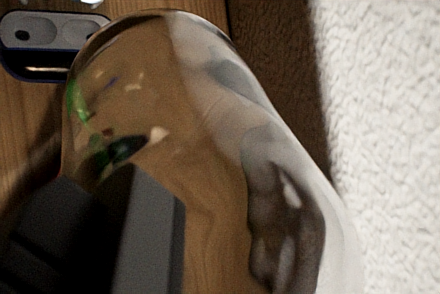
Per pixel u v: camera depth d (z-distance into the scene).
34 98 0.353
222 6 0.393
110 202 0.056
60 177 0.054
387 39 0.242
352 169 0.279
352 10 0.263
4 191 0.345
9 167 0.347
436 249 0.230
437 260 0.230
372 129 0.260
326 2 0.282
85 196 0.055
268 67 0.351
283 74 0.334
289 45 0.323
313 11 0.295
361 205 0.275
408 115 0.235
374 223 0.267
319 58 0.295
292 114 0.330
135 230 0.050
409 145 0.237
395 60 0.239
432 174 0.226
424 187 0.232
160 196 0.057
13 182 0.347
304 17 0.304
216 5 0.392
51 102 0.356
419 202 0.236
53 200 0.051
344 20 0.270
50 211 0.050
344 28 0.271
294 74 0.322
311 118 0.310
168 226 0.055
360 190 0.274
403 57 0.234
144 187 0.056
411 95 0.232
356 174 0.276
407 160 0.239
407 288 0.250
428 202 0.231
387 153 0.251
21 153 0.349
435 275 0.232
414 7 0.224
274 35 0.339
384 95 0.248
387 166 0.253
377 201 0.263
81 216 0.053
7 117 0.348
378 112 0.254
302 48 0.310
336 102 0.285
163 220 0.055
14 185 0.347
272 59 0.345
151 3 0.378
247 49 0.378
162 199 0.057
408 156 0.239
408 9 0.228
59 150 0.356
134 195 0.054
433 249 0.231
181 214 0.058
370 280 0.276
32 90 0.353
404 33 0.232
